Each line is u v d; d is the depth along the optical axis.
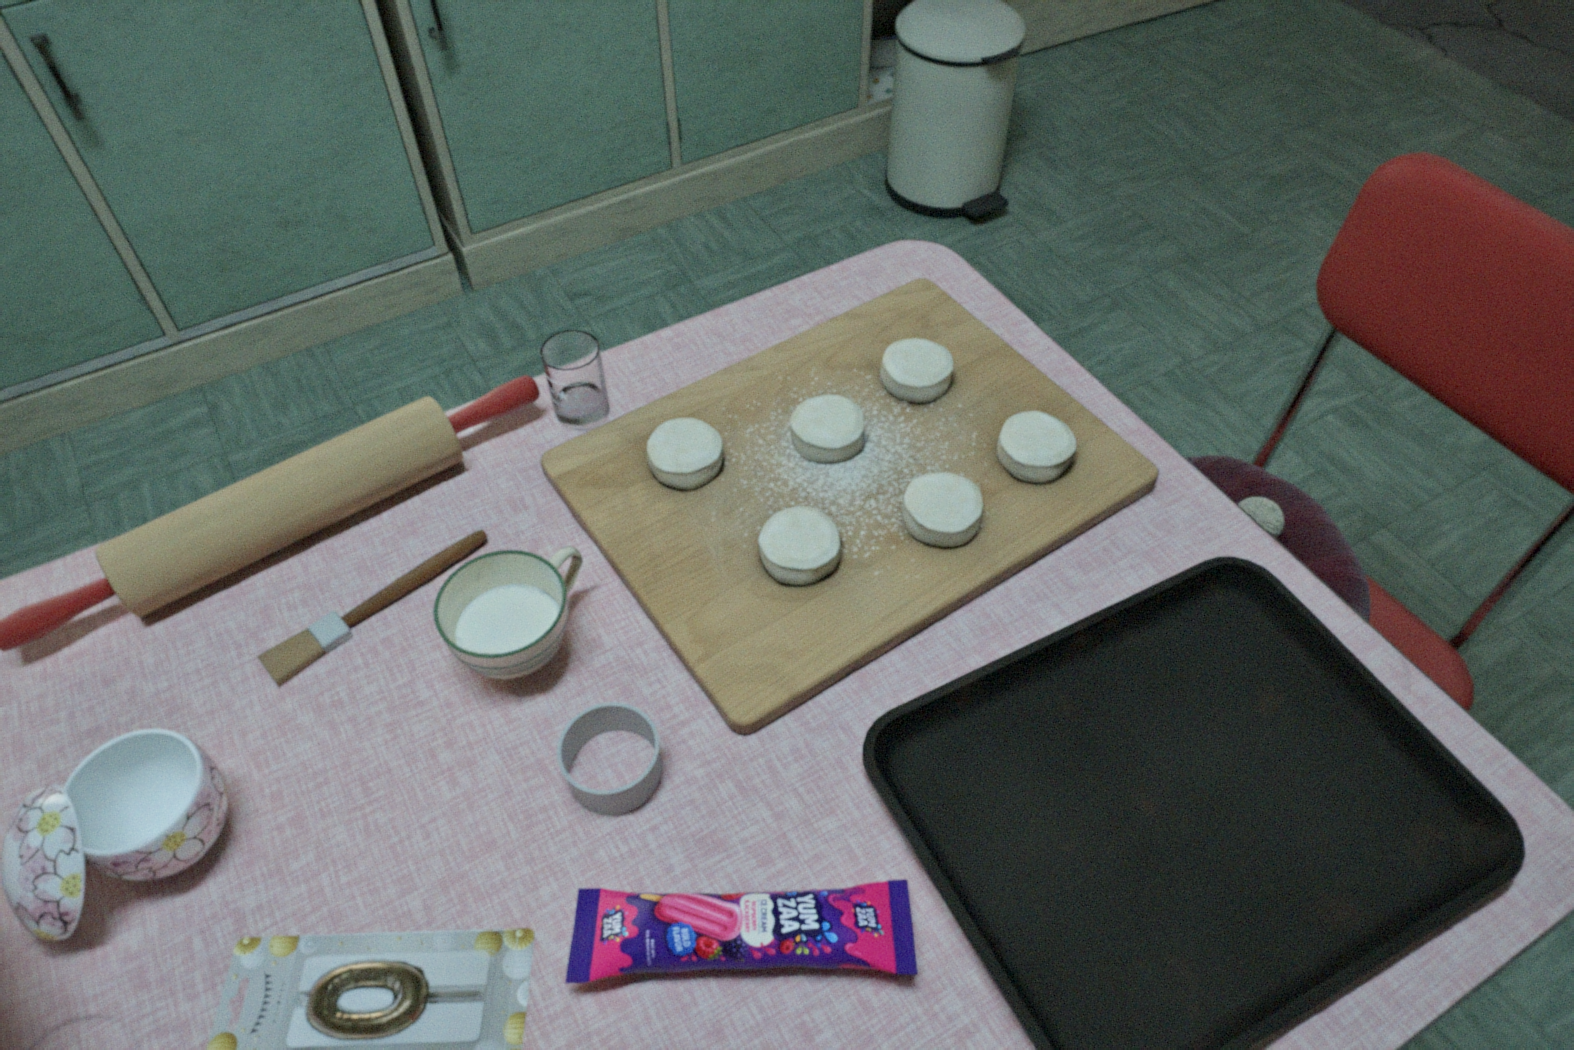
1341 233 1.083
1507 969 1.374
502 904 0.677
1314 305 2.167
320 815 0.714
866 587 0.802
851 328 0.980
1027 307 2.170
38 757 0.742
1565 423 0.961
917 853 0.672
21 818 0.641
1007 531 0.834
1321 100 2.635
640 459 0.883
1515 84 2.673
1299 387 1.200
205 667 0.785
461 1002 0.640
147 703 0.767
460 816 0.713
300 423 1.986
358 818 0.712
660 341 0.998
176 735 0.678
